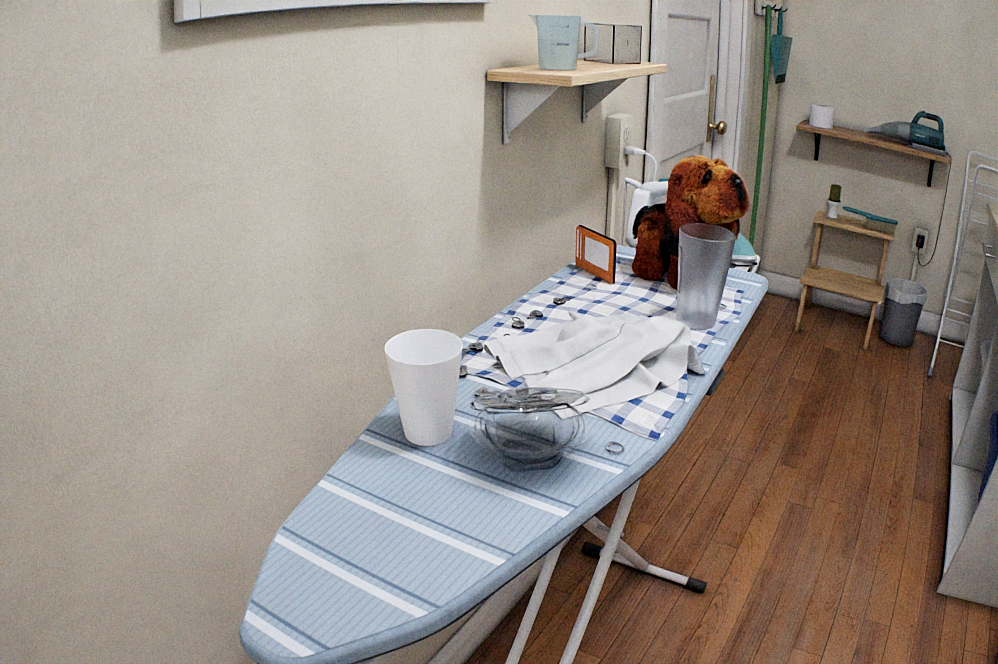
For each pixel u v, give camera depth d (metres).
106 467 0.653
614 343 0.982
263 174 0.754
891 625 1.521
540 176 1.299
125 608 0.699
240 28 0.663
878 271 3.138
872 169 2.967
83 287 0.589
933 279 2.981
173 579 0.763
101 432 0.641
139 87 0.582
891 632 1.499
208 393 0.762
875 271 3.147
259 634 0.538
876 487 2.050
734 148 2.507
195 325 0.725
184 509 0.762
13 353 0.531
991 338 2.321
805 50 2.919
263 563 0.620
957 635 1.436
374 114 0.883
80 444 0.619
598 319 1.088
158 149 0.625
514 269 1.302
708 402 2.548
